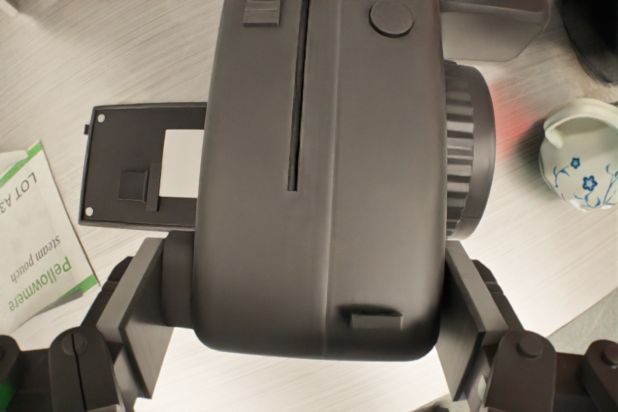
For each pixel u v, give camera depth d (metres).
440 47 0.091
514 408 0.055
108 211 0.203
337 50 0.089
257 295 0.085
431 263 0.085
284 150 0.087
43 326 0.203
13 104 0.215
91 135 0.207
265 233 0.086
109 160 0.205
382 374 0.200
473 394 0.076
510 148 0.208
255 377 0.201
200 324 0.086
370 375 0.200
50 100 0.215
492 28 0.170
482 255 0.204
